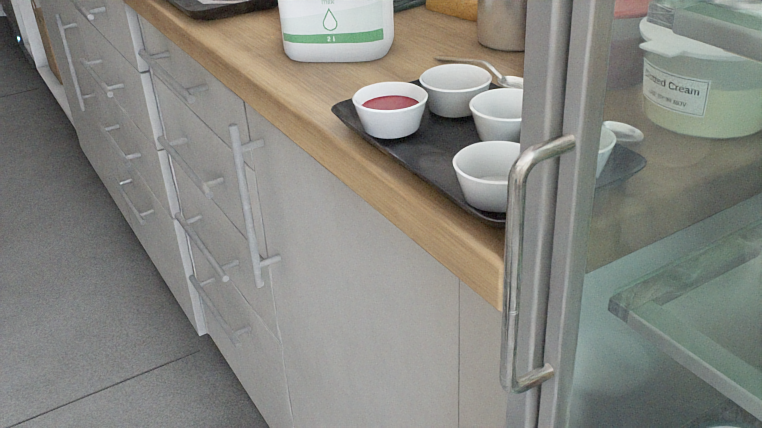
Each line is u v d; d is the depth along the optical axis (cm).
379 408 87.0
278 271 104.6
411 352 74.3
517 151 54.6
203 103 110.8
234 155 91.5
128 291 201.6
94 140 211.1
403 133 62.3
